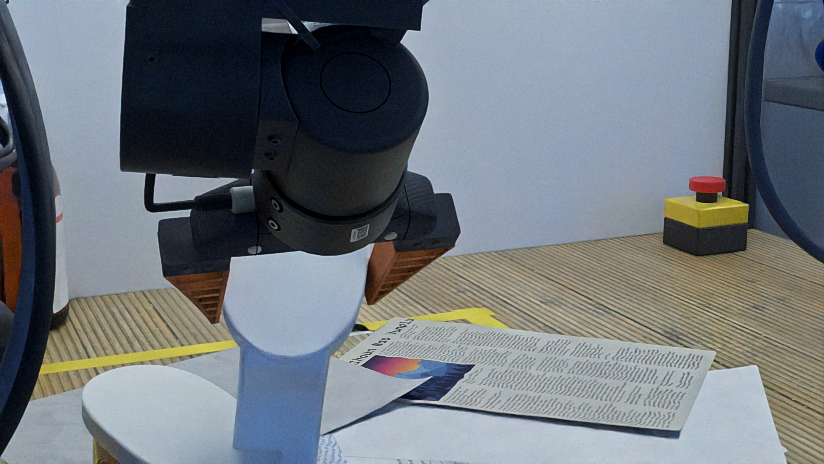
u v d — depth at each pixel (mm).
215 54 427
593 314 1162
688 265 1335
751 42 522
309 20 434
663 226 1485
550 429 884
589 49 1394
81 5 1171
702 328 1118
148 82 420
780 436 873
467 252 1388
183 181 1245
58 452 853
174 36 427
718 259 1359
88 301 1216
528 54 1366
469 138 1359
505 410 914
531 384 971
